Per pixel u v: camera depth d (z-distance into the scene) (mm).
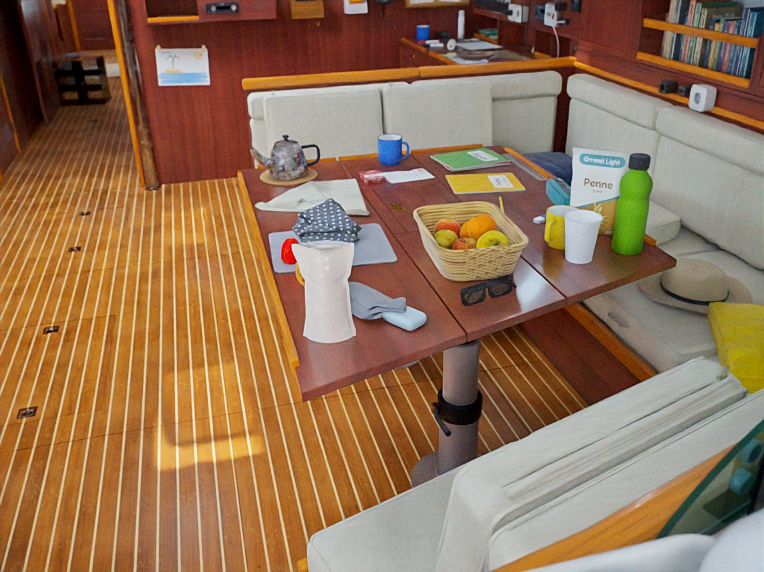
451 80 3134
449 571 916
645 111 2693
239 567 1836
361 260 1768
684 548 585
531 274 1686
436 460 2160
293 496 2062
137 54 4256
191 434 2325
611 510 801
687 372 1019
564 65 3301
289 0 4345
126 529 1961
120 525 1974
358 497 2053
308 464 2183
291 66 4514
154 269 3465
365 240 1880
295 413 2414
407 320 1451
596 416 929
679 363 1901
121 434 2332
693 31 2549
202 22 4118
